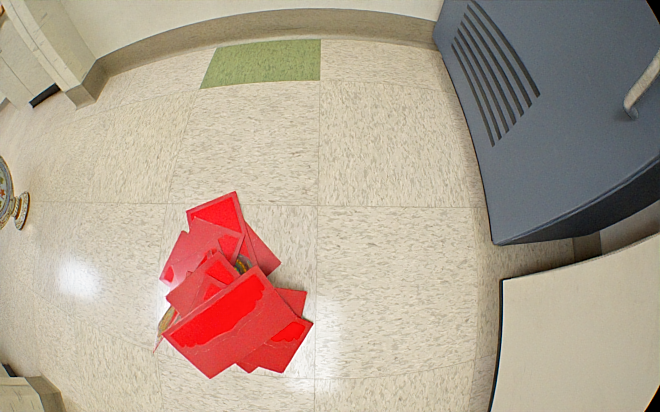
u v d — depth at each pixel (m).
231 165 0.497
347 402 0.353
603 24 0.067
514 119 0.300
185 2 0.463
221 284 0.335
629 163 0.093
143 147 0.521
